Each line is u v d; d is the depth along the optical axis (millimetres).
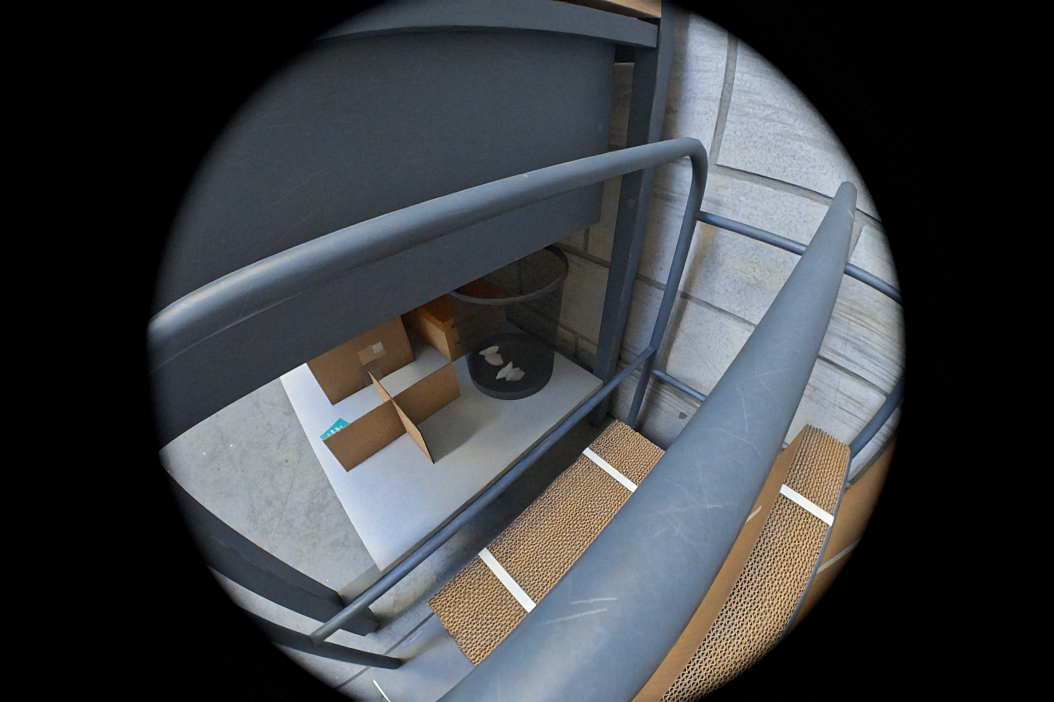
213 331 130
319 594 420
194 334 124
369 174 279
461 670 506
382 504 588
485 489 623
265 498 789
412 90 267
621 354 813
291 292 149
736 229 431
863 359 426
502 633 345
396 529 554
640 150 299
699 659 222
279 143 218
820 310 103
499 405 754
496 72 310
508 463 646
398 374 837
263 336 278
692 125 457
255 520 743
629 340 772
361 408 757
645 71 404
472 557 697
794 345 88
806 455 350
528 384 794
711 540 54
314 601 407
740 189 456
